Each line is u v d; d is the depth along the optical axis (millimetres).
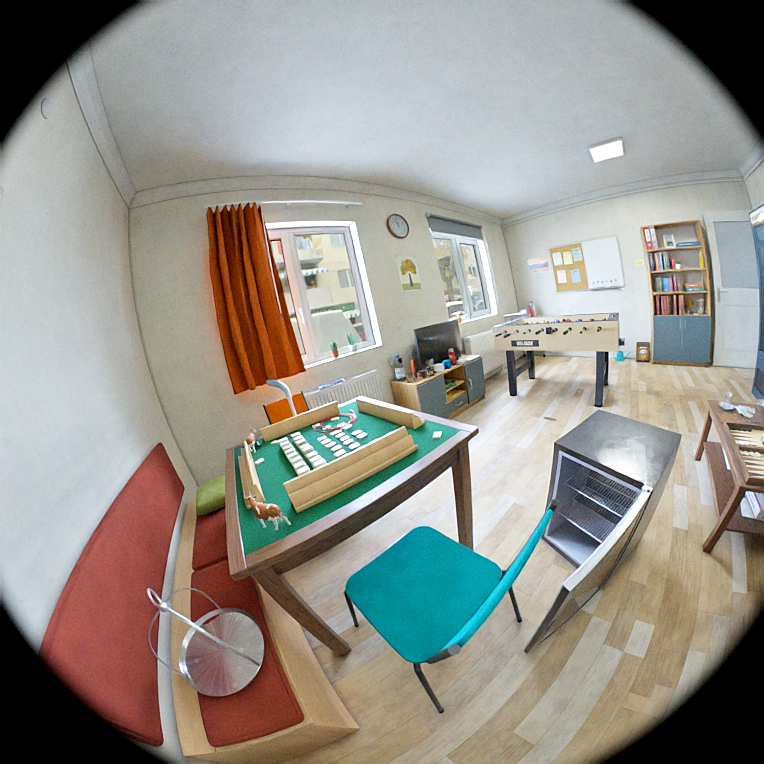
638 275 2219
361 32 443
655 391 1654
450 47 546
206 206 1262
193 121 672
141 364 1125
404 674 470
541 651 410
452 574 552
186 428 1424
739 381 928
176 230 1241
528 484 1318
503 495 1305
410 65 691
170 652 268
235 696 191
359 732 246
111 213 716
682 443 929
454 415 2566
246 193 1505
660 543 521
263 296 1601
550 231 3113
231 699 179
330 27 387
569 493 852
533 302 3849
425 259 2678
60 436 315
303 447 895
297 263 1958
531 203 2906
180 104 514
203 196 1306
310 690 311
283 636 480
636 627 286
